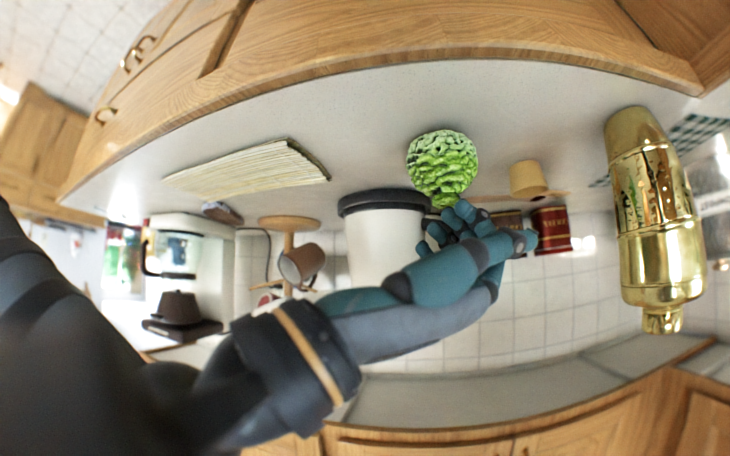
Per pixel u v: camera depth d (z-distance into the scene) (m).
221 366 0.067
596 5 0.140
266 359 0.071
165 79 0.230
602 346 0.475
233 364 0.069
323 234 0.777
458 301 0.110
